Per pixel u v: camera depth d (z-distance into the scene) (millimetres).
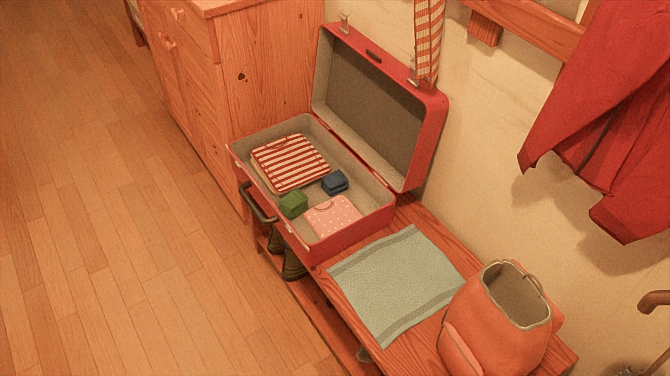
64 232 1838
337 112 1462
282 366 1503
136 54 2668
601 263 944
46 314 1609
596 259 950
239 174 1391
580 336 1076
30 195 1961
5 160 2094
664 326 880
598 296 984
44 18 2916
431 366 1052
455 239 1285
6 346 1532
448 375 1039
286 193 1369
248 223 1882
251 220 1651
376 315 1127
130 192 1981
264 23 1316
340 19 1254
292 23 1368
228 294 1671
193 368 1495
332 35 1357
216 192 1989
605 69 659
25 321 1591
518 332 812
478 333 897
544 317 866
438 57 996
